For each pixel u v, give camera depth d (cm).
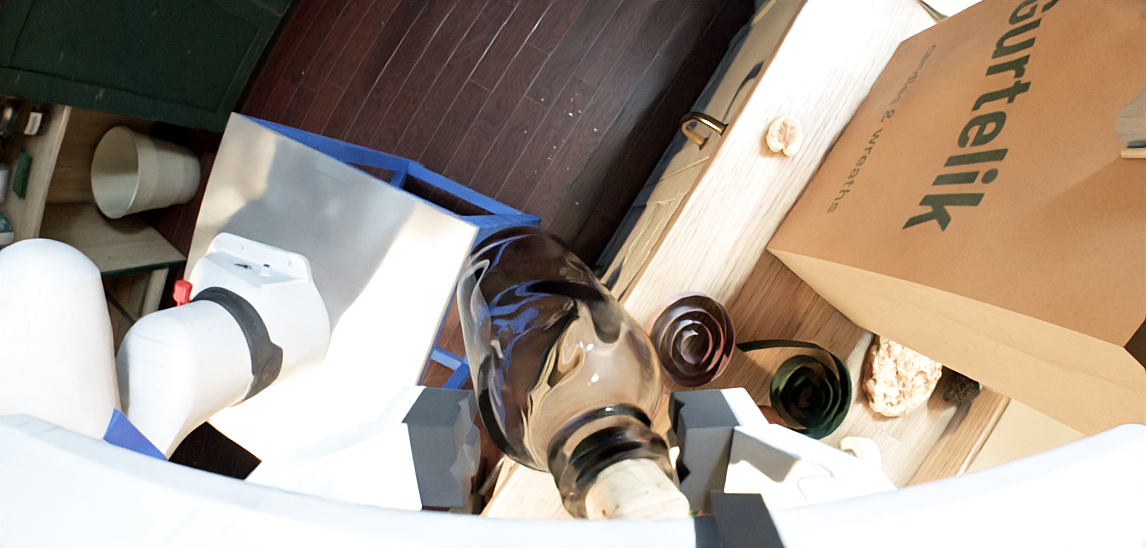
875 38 36.4
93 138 98.2
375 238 52.1
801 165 37.7
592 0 121.2
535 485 40.5
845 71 36.8
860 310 33.5
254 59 110.2
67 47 53.2
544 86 123.7
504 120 124.6
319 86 122.6
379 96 123.4
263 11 102.1
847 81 36.9
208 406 33.2
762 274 38.6
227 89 107.2
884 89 33.5
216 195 51.3
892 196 24.6
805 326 39.2
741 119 37.3
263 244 51.9
